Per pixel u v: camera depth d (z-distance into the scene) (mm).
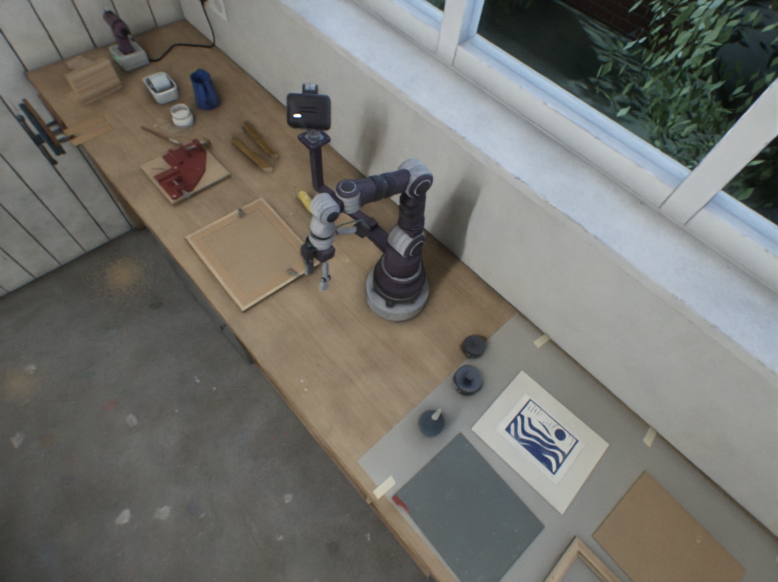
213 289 1183
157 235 1255
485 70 1039
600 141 927
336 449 1004
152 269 2219
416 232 951
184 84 1591
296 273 1205
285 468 1805
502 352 1161
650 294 879
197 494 1731
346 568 1649
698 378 908
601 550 946
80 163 1905
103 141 1419
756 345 770
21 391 1869
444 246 1322
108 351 1988
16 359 1935
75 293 2117
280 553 1655
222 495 1736
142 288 2161
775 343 775
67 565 1582
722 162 779
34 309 2059
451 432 1045
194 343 2041
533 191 916
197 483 1750
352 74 1192
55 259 2136
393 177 794
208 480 1759
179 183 1336
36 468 1729
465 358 1144
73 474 1729
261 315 1157
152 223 1274
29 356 1947
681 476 1039
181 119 1450
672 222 902
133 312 2093
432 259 1294
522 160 957
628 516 982
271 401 1937
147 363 1976
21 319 2029
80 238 2150
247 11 1411
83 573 1574
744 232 825
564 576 915
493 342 1174
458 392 1093
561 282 1047
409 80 1065
